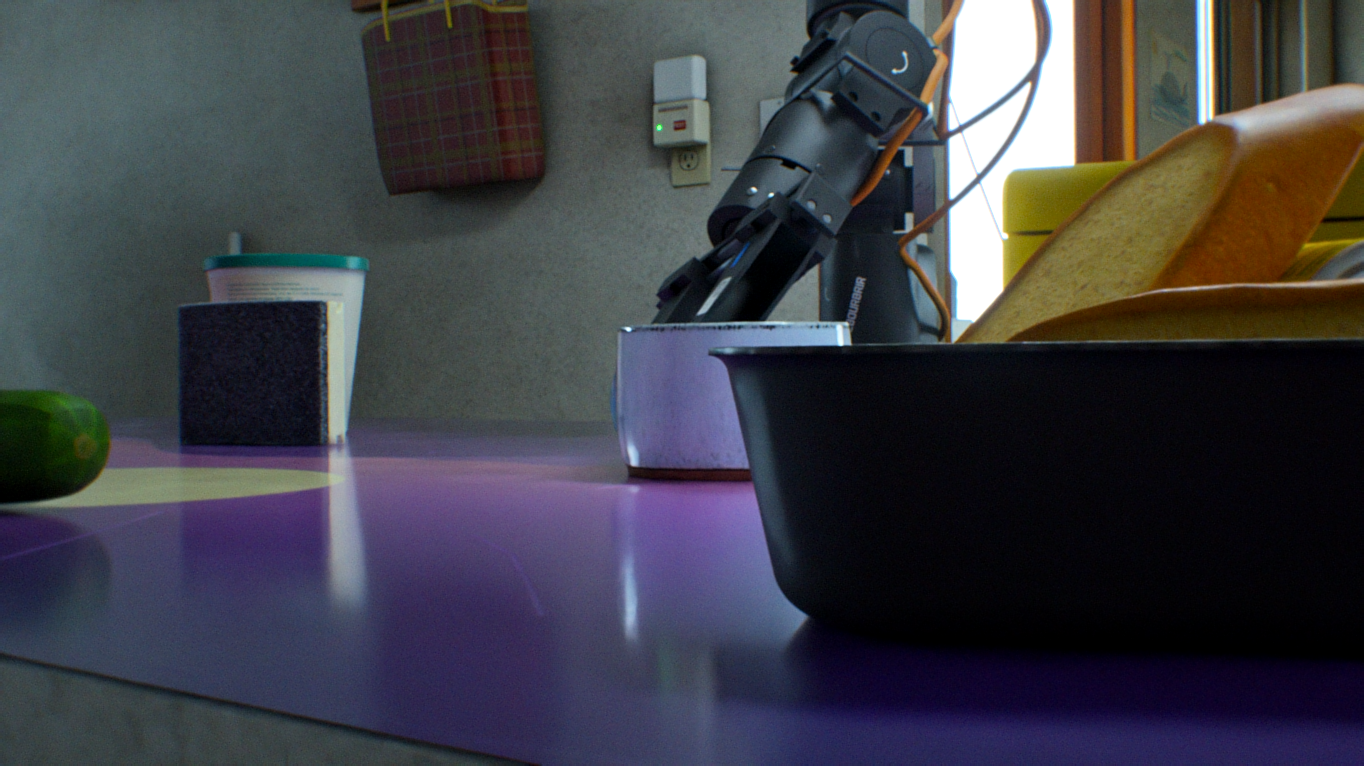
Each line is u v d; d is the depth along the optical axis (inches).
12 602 12.91
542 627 11.48
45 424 20.69
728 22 89.23
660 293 32.80
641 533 17.78
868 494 10.34
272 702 8.98
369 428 48.64
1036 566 10.16
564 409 97.07
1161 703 8.72
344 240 109.26
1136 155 146.17
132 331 124.77
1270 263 13.41
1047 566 10.14
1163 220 14.02
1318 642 9.95
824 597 10.78
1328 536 9.72
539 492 23.63
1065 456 9.99
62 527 19.02
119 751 9.71
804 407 10.43
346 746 8.39
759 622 11.61
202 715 9.18
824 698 8.96
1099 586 10.09
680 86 89.21
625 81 93.84
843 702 8.85
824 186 28.97
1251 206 13.45
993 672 9.65
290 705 8.90
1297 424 9.65
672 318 31.36
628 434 26.51
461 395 102.48
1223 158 13.86
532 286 98.58
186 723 9.28
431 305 104.08
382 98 99.59
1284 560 9.80
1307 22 192.80
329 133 110.10
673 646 10.66
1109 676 9.48
